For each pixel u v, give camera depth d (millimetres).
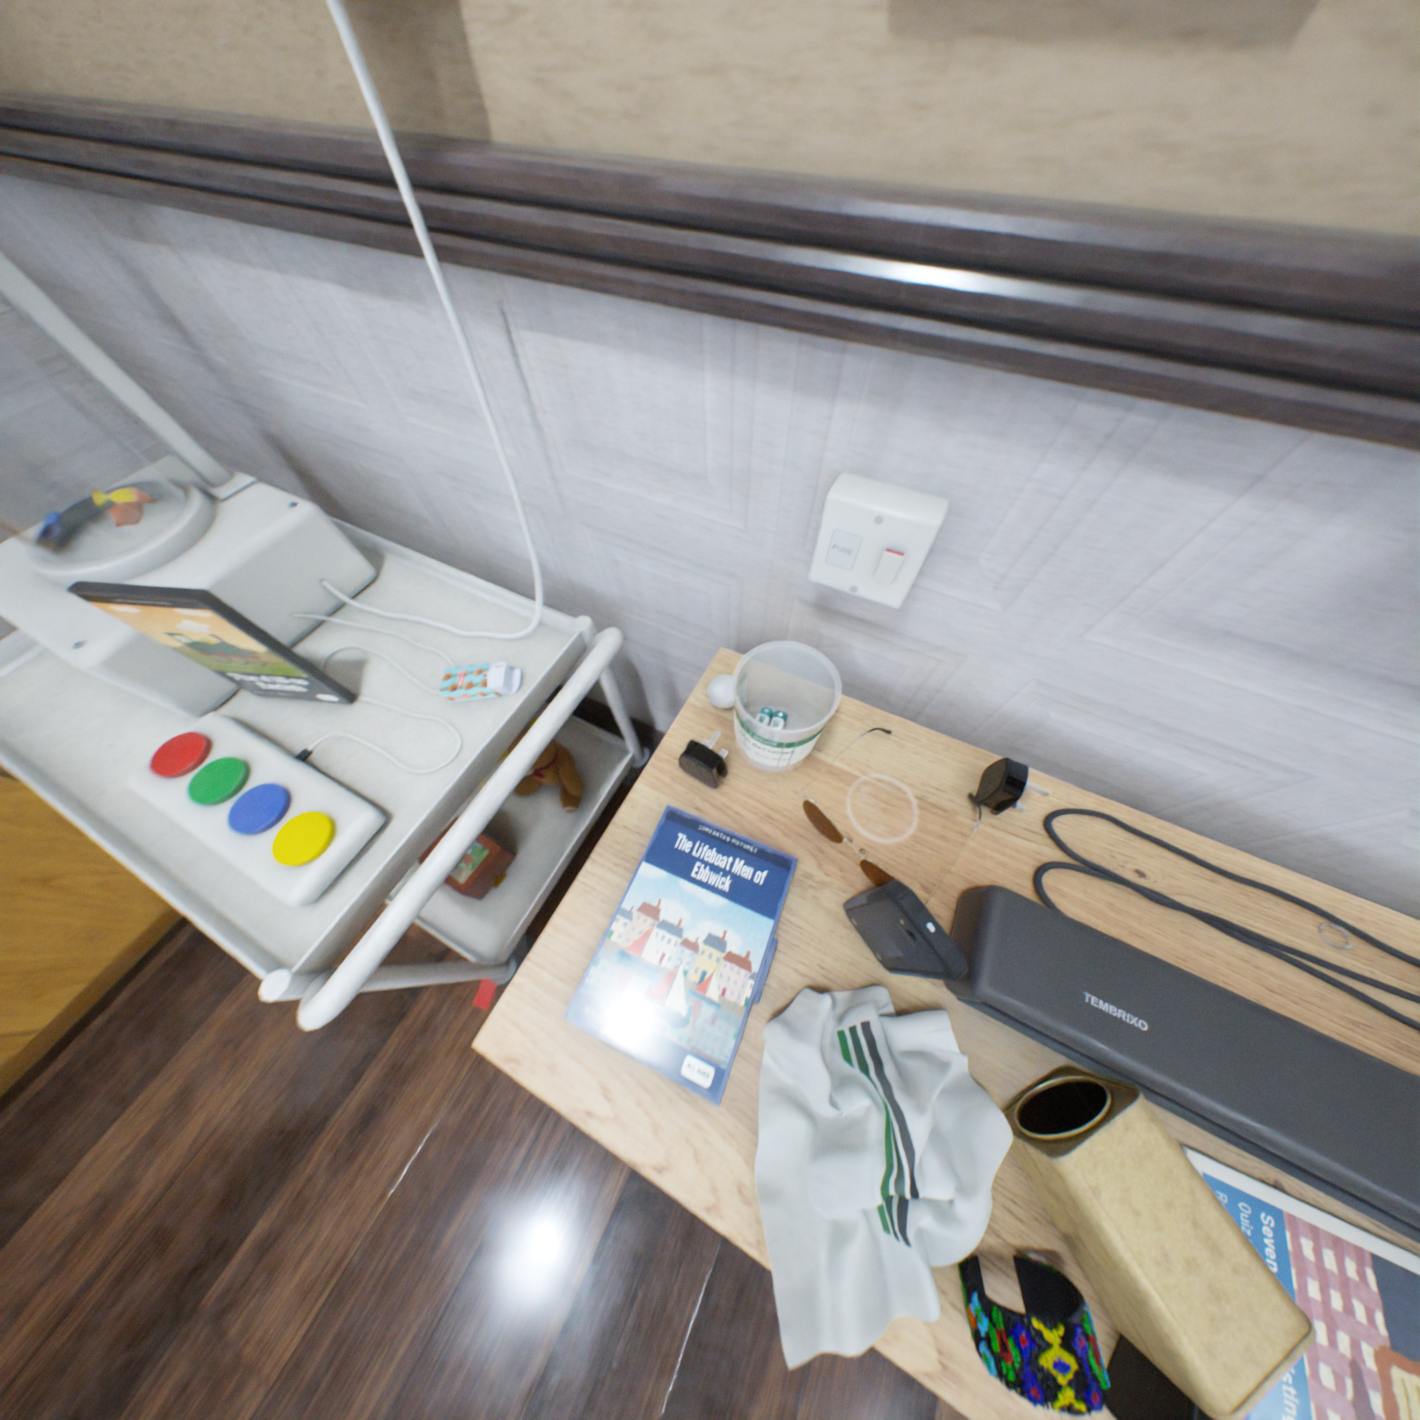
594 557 579
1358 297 170
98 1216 735
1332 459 219
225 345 586
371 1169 758
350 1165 761
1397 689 283
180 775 481
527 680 580
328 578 615
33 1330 674
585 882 401
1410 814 345
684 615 589
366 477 693
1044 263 199
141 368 757
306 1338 665
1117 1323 258
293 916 442
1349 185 164
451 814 496
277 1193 745
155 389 798
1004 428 270
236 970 912
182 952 931
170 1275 700
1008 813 425
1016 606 359
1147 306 195
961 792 437
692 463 394
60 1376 651
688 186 235
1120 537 287
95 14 327
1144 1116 258
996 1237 286
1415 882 392
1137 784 453
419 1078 819
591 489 480
